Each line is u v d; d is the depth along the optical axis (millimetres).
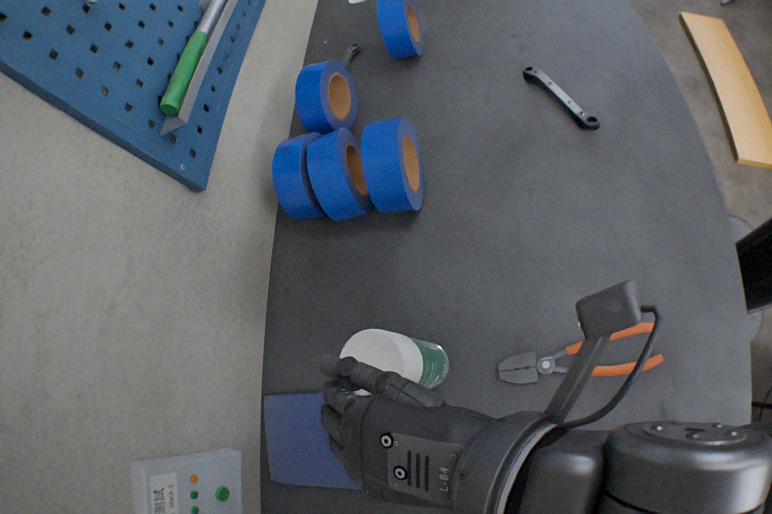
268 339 570
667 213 398
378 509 429
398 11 522
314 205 510
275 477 485
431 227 524
